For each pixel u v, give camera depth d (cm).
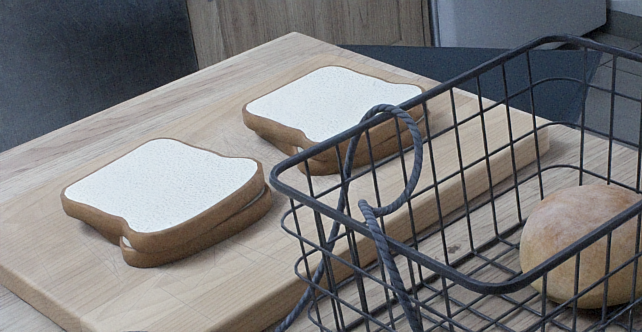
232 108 93.2
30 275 74.6
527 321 67.7
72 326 71.0
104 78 233.1
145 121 98.3
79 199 77.3
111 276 73.3
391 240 54.6
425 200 77.1
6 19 215.9
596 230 53.2
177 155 81.2
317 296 72.5
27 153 95.6
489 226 77.3
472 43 291.7
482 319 68.4
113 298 71.1
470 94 95.4
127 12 231.9
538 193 80.3
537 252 67.3
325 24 268.6
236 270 72.2
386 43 282.8
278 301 70.1
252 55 108.3
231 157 80.0
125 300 70.7
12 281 76.0
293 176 82.0
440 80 233.7
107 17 229.4
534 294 69.2
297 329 69.7
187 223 72.9
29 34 219.8
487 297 70.3
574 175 81.8
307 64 99.3
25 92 222.9
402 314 69.0
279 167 62.5
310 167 81.4
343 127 82.0
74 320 70.4
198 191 76.3
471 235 73.7
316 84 89.0
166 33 239.3
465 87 232.2
